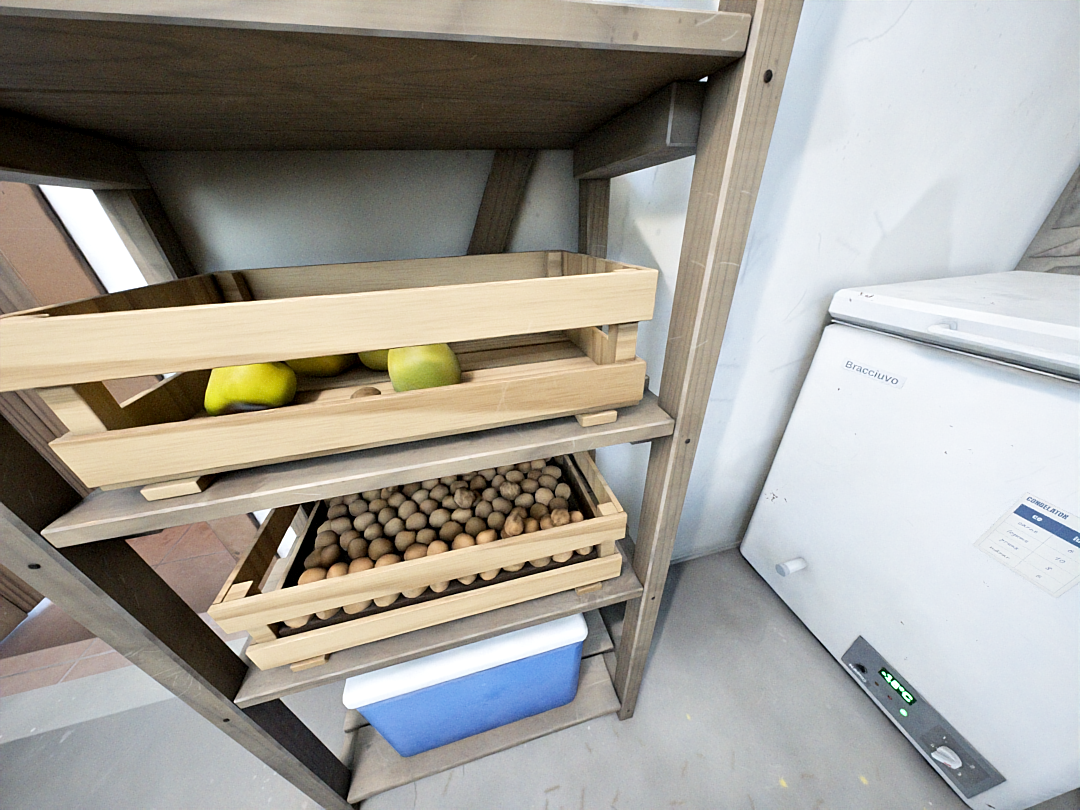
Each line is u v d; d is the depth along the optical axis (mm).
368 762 657
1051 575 474
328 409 279
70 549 275
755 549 1010
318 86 237
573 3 188
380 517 542
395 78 229
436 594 442
